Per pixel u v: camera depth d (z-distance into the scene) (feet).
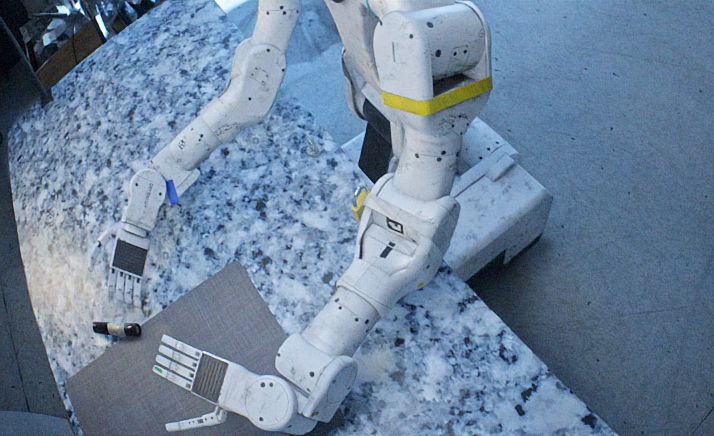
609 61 7.397
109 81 4.123
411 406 2.639
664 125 6.719
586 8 8.088
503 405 2.634
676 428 4.494
